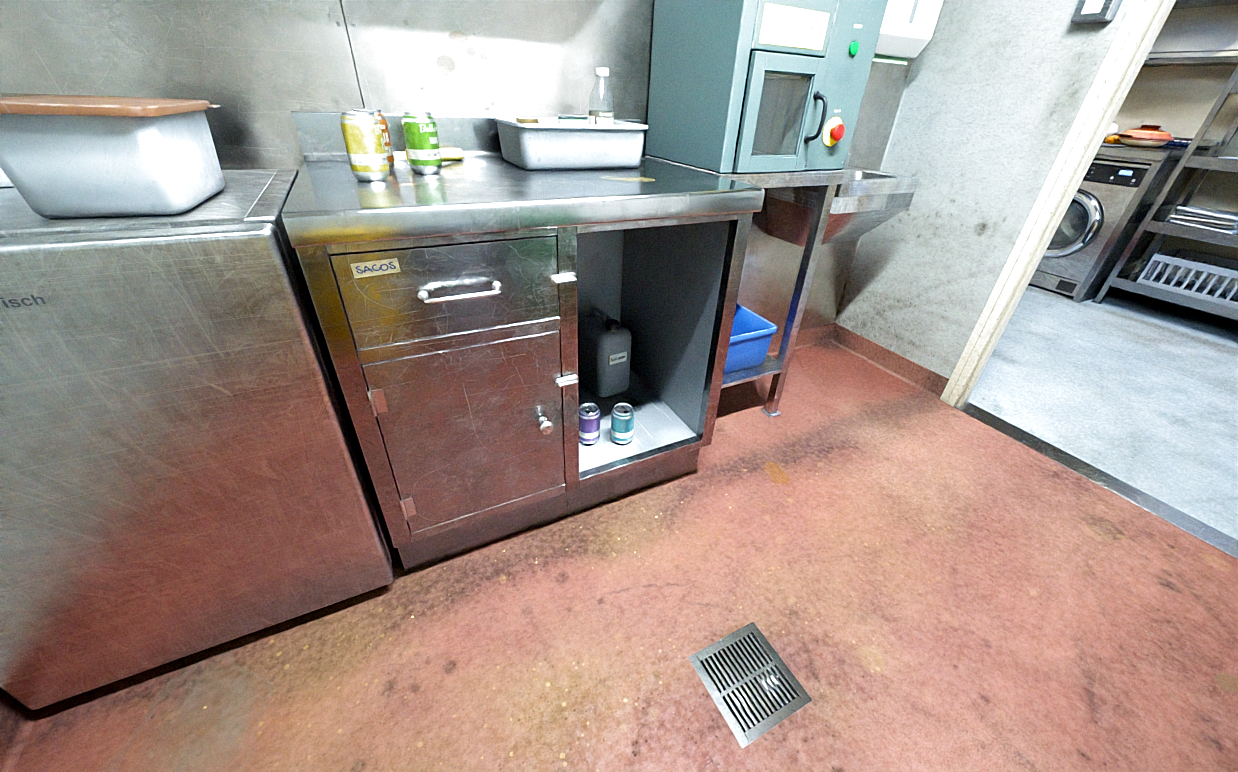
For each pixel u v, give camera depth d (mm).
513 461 1103
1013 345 2492
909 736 921
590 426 1317
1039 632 1118
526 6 1160
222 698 926
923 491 1512
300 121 1052
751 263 1928
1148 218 2829
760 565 1245
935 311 1941
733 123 1137
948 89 1734
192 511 814
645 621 1099
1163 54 2964
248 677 960
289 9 976
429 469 1005
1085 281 3050
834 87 1222
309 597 1016
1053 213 1546
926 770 875
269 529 897
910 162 1907
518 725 908
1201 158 2605
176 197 688
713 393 1321
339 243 705
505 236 838
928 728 934
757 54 1063
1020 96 1553
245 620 970
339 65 1053
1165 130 3021
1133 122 3138
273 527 898
